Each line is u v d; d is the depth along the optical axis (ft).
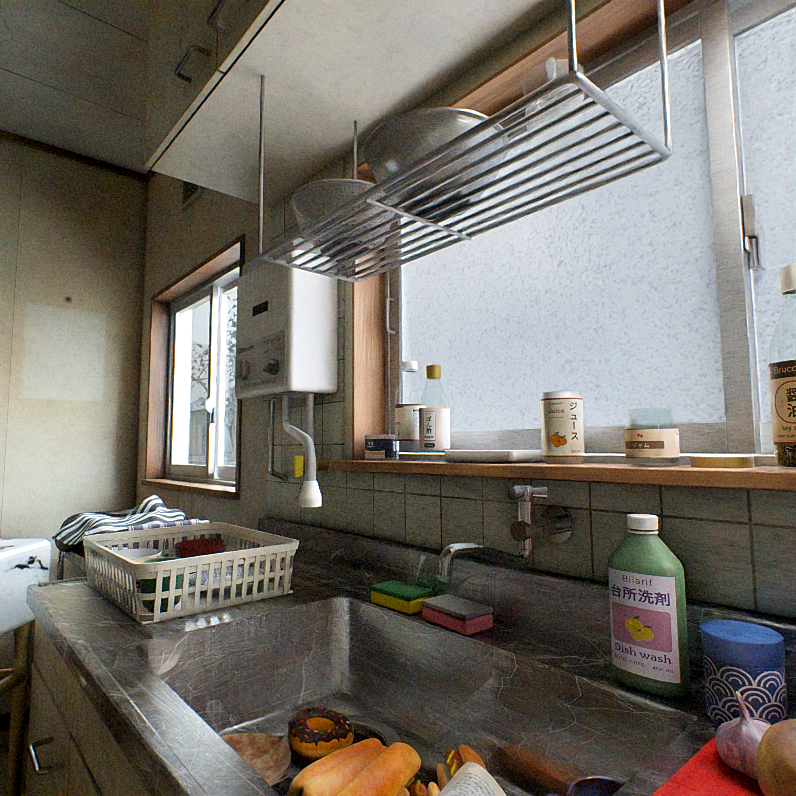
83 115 6.910
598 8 2.652
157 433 7.757
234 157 4.261
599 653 2.360
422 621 2.880
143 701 1.992
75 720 2.646
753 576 2.012
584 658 2.361
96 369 7.794
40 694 3.362
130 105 6.717
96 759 2.316
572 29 1.661
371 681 3.121
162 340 7.900
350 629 3.318
